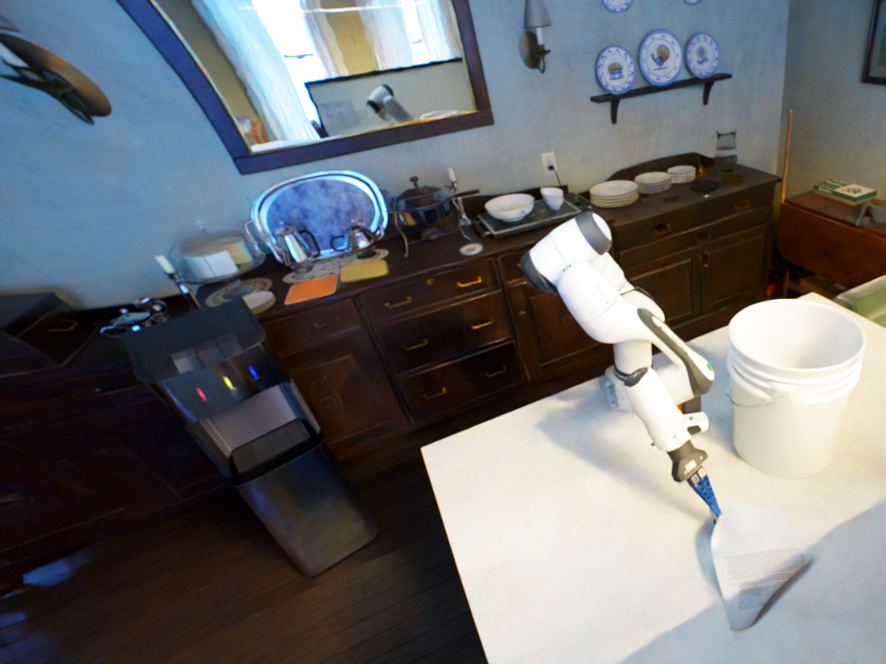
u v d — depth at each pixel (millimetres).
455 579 1997
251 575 2087
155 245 2142
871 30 2586
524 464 1435
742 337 1342
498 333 2504
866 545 1147
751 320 1337
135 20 1866
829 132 3048
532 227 2414
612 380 1582
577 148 2792
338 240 2394
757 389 1184
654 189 2879
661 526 1233
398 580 2013
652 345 3177
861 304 2220
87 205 2030
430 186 2262
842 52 2788
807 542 1167
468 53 2309
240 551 2188
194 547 2234
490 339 2499
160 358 1527
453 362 2460
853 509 1227
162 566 2182
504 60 2423
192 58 1931
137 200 2063
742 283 3223
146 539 2306
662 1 2634
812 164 3242
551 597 1113
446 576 2010
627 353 1459
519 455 1465
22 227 2018
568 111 2677
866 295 2248
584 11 2484
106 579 2182
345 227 2391
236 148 2080
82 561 2273
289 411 1899
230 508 2390
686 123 3033
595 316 1084
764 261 3216
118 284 2159
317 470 1883
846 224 2668
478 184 2635
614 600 1095
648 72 2738
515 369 2652
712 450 1416
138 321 1954
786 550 1122
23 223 2014
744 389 1227
